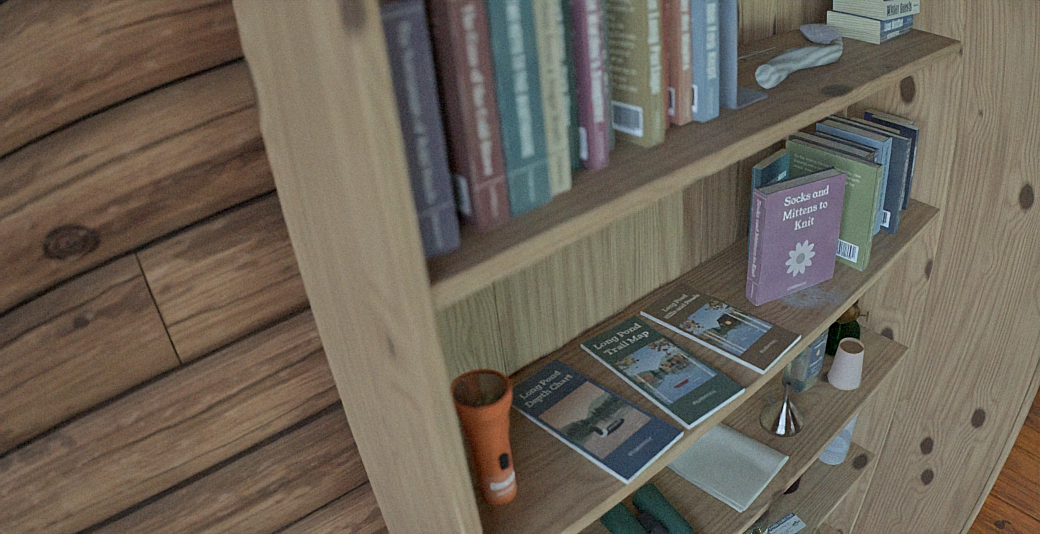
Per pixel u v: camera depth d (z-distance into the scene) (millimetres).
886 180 1114
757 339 937
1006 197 1105
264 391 751
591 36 559
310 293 689
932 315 1359
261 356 750
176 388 699
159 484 707
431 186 485
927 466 1492
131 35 525
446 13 453
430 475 592
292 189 592
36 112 494
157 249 640
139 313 627
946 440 1420
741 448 1220
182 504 742
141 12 522
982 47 1028
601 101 593
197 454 722
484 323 873
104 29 505
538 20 504
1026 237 1090
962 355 1318
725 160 642
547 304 935
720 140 657
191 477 764
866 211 1012
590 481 761
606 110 635
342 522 916
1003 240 1142
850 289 1022
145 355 649
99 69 519
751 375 883
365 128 400
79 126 543
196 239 661
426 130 466
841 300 1000
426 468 593
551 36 518
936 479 1476
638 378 898
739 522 1084
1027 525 1650
